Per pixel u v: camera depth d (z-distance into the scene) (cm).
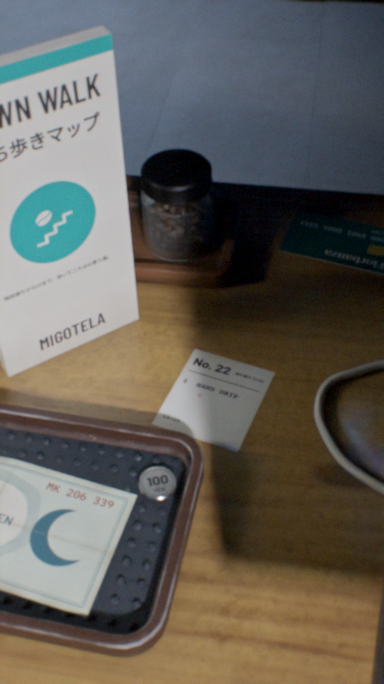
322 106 250.3
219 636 42.1
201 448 50.4
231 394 53.3
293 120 245.1
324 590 43.7
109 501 46.9
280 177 224.9
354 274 61.3
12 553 44.4
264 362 55.2
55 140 45.5
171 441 49.2
